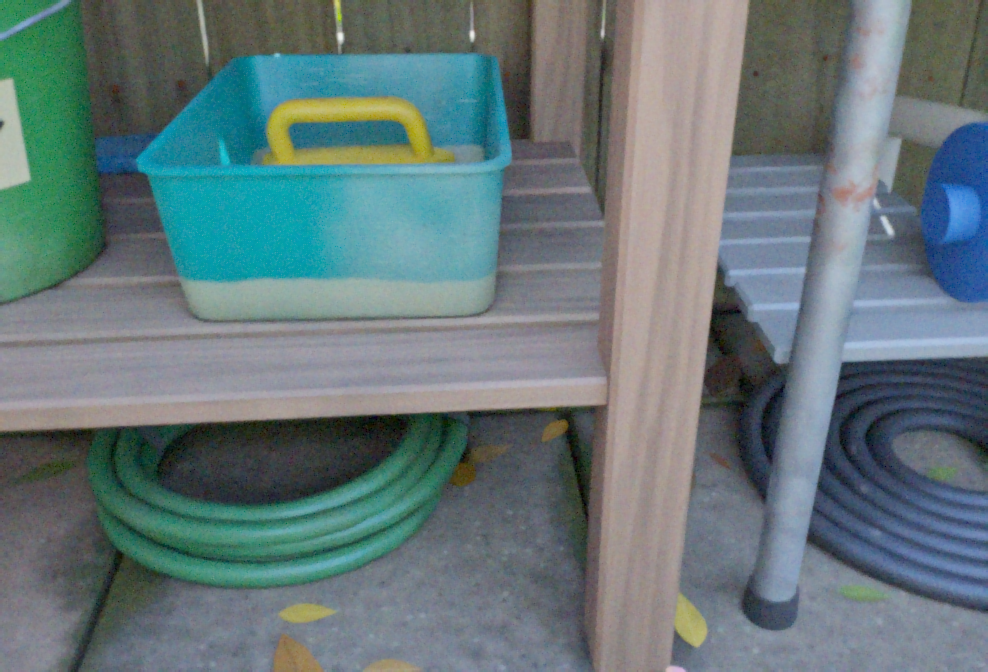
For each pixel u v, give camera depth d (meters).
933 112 0.860
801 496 0.650
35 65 0.597
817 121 1.049
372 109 0.772
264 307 0.613
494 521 0.815
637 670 0.665
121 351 0.588
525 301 0.648
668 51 0.454
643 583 0.625
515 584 0.748
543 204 0.812
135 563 0.772
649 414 0.558
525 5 0.964
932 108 0.867
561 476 0.870
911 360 1.012
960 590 0.715
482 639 0.699
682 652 0.688
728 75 0.462
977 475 0.871
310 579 0.741
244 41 0.963
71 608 0.727
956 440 0.921
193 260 0.592
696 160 0.482
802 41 1.004
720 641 0.697
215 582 0.736
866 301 0.684
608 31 0.983
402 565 0.768
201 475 0.874
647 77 0.459
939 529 0.778
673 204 0.493
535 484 0.860
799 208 0.845
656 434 0.565
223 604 0.731
